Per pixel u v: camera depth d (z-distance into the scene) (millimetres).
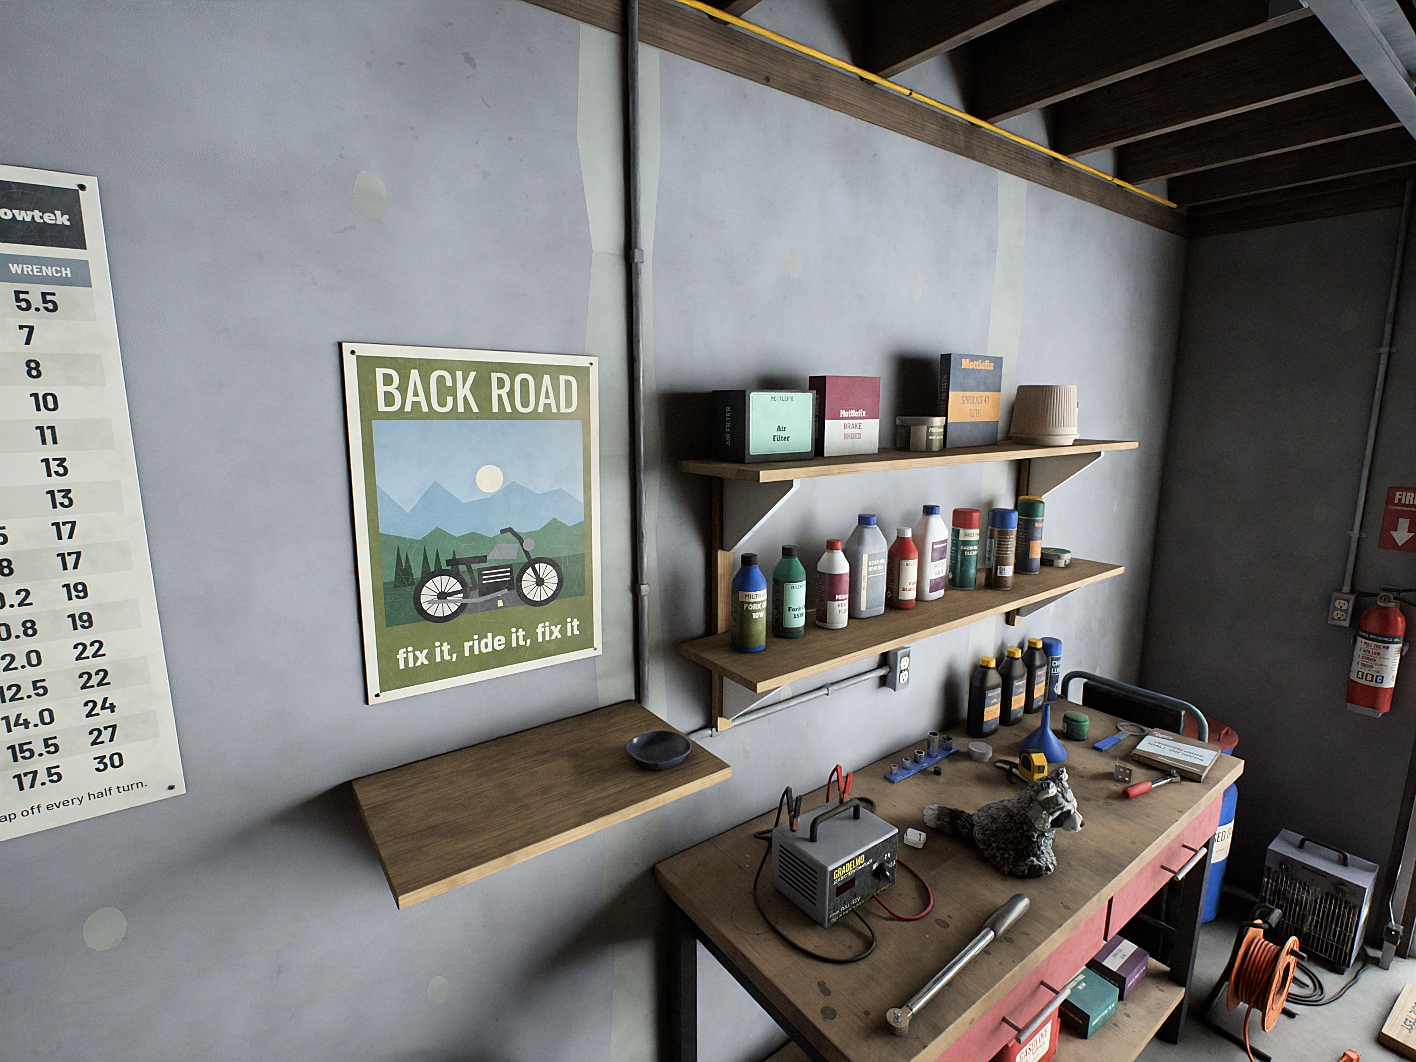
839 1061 1004
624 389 1223
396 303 985
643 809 985
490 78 1015
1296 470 2349
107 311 795
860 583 1476
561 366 1141
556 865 1281
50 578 799
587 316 1162
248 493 911
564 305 1135
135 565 845
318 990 1054
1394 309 2095
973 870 1391
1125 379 2380
